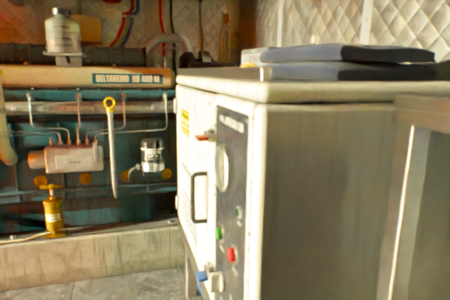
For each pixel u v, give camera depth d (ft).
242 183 1.914
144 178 5.331
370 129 1.814
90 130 4.804
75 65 4.989
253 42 6.486
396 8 3.115
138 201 5.552
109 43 6.650
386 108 1.816
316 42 4.404
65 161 4.710
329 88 1.705
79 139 4.956
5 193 4.816
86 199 5.326
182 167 3.927
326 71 2.005
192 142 3.277
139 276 5.054
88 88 4.886
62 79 4.895
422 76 2.248
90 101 4.834
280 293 1.886
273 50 2.532
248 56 3.996
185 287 4.653
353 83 1.767
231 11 7.137
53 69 4.854
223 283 2.374
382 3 3.276
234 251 2.081
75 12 6.387
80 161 4.760
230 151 2.104
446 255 2.166
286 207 1.779
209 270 2.699
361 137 1.810
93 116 4.977
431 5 2.769
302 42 4.742
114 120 5.041
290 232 1.819
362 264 1.999
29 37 6.278
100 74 5.011
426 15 2.817
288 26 5.112
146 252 5.112
